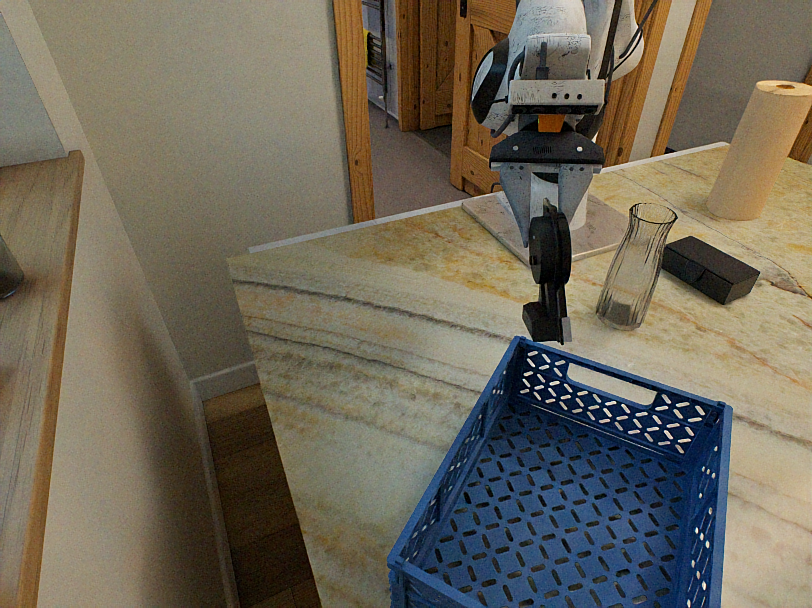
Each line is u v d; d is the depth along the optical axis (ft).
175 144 3.964
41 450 1.313
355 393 2.445
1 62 2.556
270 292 3.109
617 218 3.665
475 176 8.834
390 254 3.430
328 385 2.490
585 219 3.631
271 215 4.656
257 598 3.901
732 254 3.356
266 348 2.710
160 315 4.692
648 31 5.303
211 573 3.391
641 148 6.290
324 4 3.857
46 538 1.340
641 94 5.709
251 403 5.457
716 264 2.964
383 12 10.744
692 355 2.611
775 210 3.826
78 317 2.198
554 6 1.859
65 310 1.839
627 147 6.098
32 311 1.767
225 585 3.687
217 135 4.060
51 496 1.441
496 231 3.548
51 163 2.831
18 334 1.670
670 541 1.850
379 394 2.438
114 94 3.605
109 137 3.743
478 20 7.485
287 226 4.790
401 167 10.403
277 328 2.839
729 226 3.648
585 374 2.518
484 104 2.133
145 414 2.893
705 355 2.610
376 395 2.433
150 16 3.442
